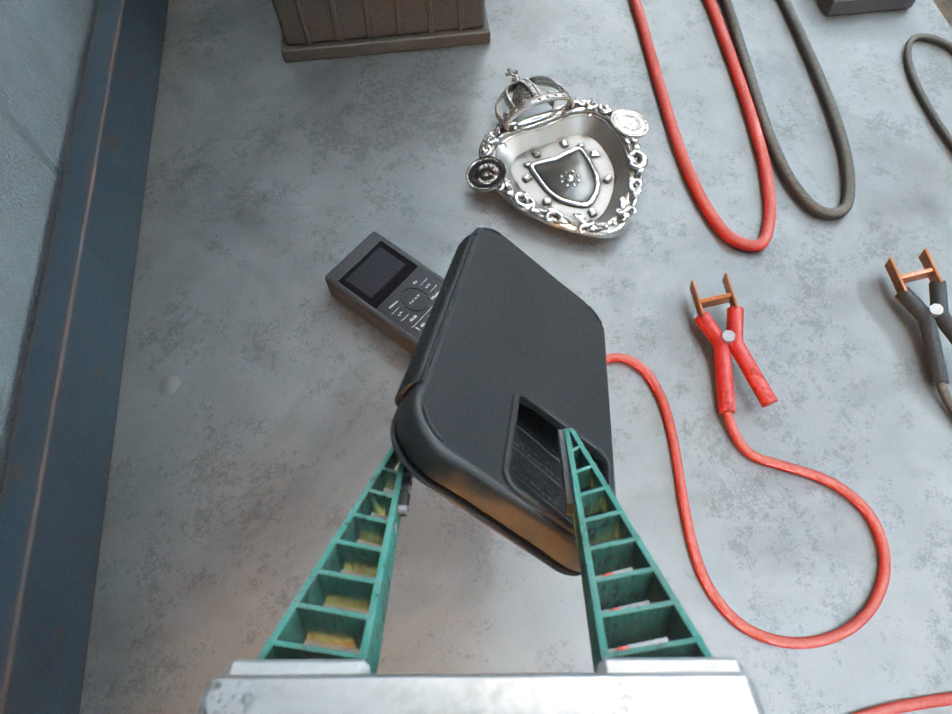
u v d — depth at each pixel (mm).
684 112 508
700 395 402
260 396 401
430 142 494
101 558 358
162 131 499
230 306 430
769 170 471
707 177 479
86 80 439
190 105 511
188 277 440
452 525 366
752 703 95
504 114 476
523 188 473
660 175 480
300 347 416
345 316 426
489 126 501
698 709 94
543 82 496
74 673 323
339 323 424
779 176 480
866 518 366
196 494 374
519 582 353
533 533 177
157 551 360
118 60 455
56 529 323
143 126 482
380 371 409
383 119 505
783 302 432
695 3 566
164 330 422
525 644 339
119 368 404
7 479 317
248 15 558
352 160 486
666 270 443
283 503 372
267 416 395
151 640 340
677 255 448
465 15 520
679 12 561
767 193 463
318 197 470
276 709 95
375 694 97
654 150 491
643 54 537
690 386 404
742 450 382
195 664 335
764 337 420
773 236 455
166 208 466
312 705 96
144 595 350
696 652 131
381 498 172
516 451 206
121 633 341
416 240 454
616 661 125
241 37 546
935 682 331
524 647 338
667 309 429
